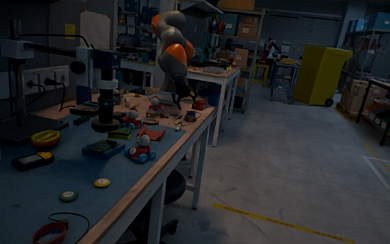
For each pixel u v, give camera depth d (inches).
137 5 247.71
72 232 24.51
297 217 83.96
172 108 67.68
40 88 50.97
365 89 217.24
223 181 98.41
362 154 144.72
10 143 38.51
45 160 34.53
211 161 112.72
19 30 39.29
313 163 124.94
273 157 125.36
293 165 119.90
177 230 71.57
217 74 119.82
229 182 98.31
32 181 31.09
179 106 59.76
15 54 38.89
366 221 86.79
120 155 39.68
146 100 71.89
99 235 24.67
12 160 33.36
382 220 88.49
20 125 43.14
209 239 69.99
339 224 83.43
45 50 38.58
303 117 205.14
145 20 254.55
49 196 28.92
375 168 128.86
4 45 38.94
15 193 28.70
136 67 127.67
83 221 25.99
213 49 150.35
